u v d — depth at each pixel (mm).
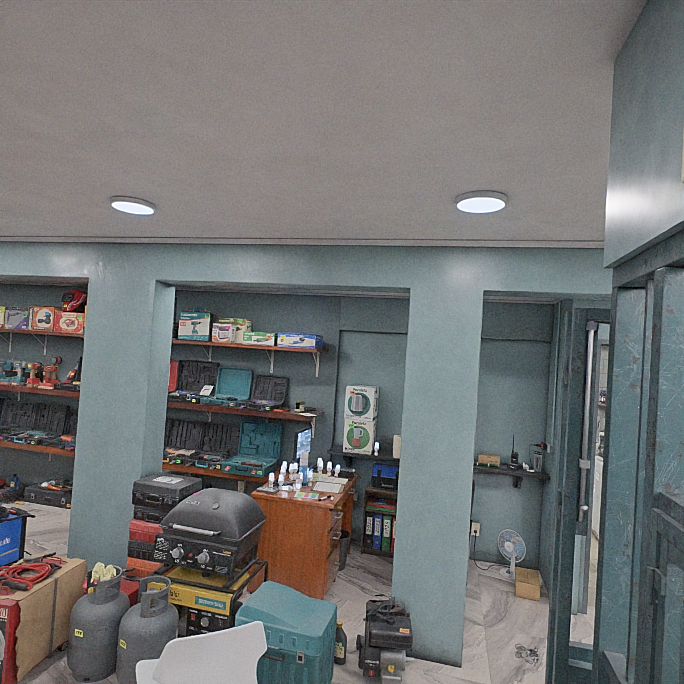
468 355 2859
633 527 950
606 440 1070
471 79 1225
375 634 2576
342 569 3954
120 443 3400
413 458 2913
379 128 1523
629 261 995
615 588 1039
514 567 4066
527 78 1204
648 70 900
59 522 4565
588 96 1266
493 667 2827
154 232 3215
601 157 1627
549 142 1542
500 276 2834
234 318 4916
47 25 1121
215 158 1859
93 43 1178
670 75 801
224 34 1111
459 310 2883
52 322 4993
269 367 4805
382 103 1370
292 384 4740
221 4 1013
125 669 2379
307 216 2585
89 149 1852
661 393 821
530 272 2794
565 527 1152
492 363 4360
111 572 2629
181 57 1212
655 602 785
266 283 3192
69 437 5103
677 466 811
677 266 823
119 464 3396
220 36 1119
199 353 4994
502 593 3739
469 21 1015
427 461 2892
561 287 2752
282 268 3162
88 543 3430
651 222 843
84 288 5362
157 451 3526
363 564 4090
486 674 2759
